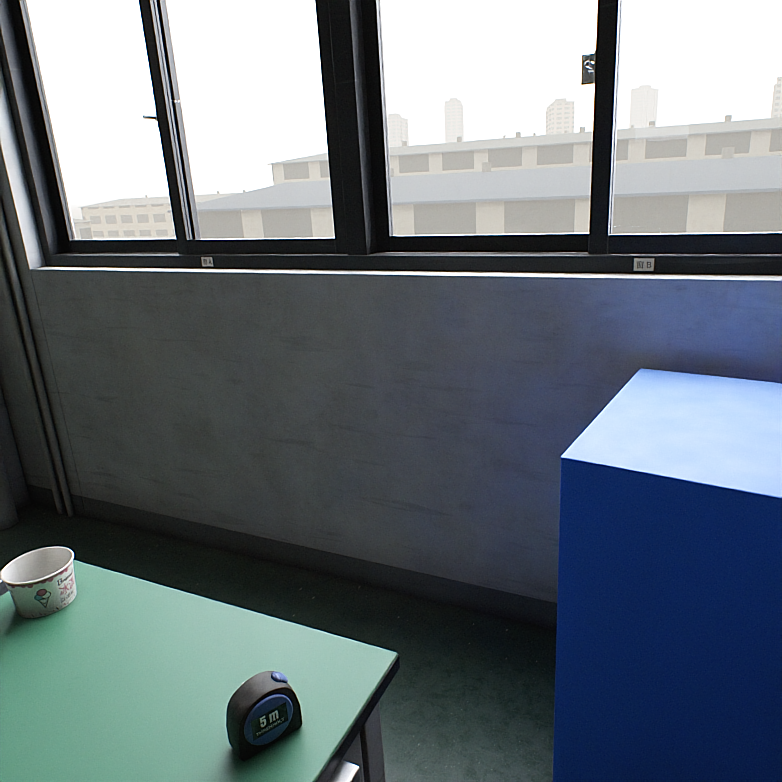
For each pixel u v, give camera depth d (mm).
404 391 1992
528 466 1890
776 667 1030
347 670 757
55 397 2733
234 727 636
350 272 1971
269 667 769
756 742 1085
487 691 1798
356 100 1847
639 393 1421
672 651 1120
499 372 1838
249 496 2420
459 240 1906
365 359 2016
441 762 1588
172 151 2192
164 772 637
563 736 1308
